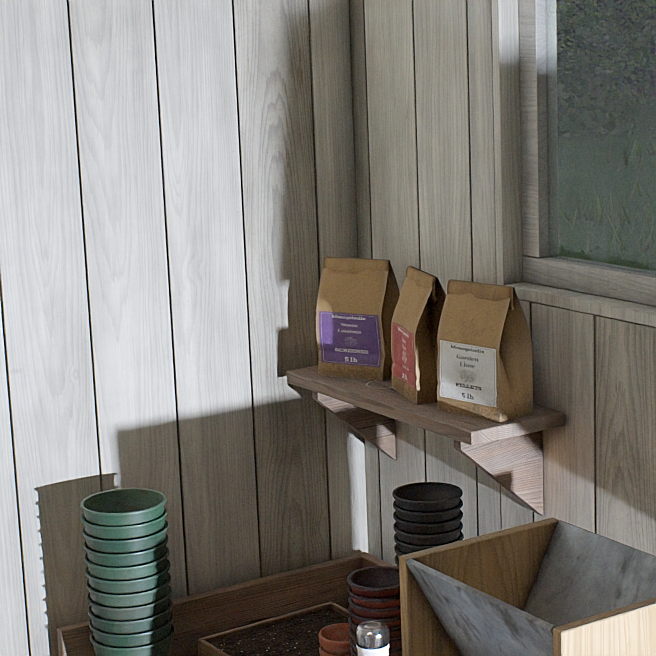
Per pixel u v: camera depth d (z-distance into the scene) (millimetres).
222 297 2585
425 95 2483
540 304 2312
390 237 2621
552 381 2311
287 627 2601
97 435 2509
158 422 2556
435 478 2605
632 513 2201
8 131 2352
